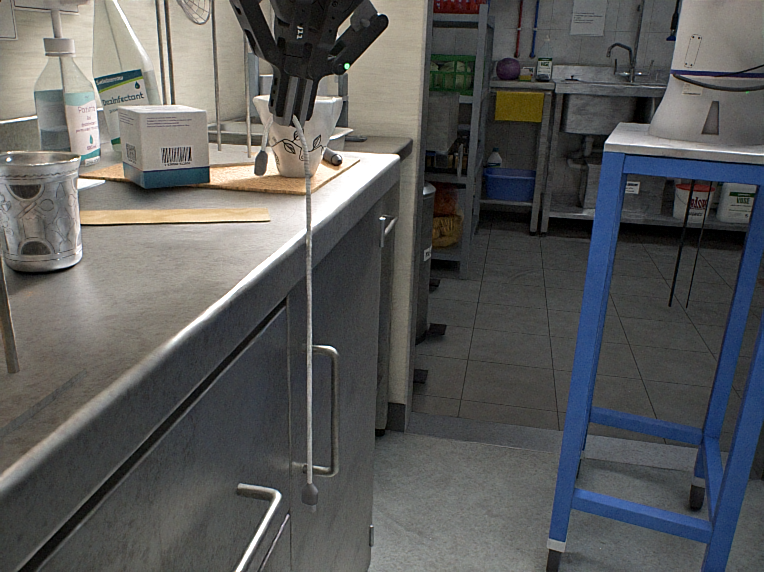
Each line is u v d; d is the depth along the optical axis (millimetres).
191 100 1273
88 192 666
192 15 1245
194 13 1147
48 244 424
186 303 391
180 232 537
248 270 452
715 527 1254
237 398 499
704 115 1155
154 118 657
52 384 286
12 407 268
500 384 2236
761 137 1166
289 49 481
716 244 4039
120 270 443
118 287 413
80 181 704
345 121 1547
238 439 509
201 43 1290
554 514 1374
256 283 446
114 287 413
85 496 275
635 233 4227
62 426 264
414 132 1658
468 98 2982
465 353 2458
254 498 515
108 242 504
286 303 601
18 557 238
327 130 743
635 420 1637
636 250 3853
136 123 657
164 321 365
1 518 227
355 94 1655
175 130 672
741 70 1130
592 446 1895
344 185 744
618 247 3901
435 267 3423
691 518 1294
